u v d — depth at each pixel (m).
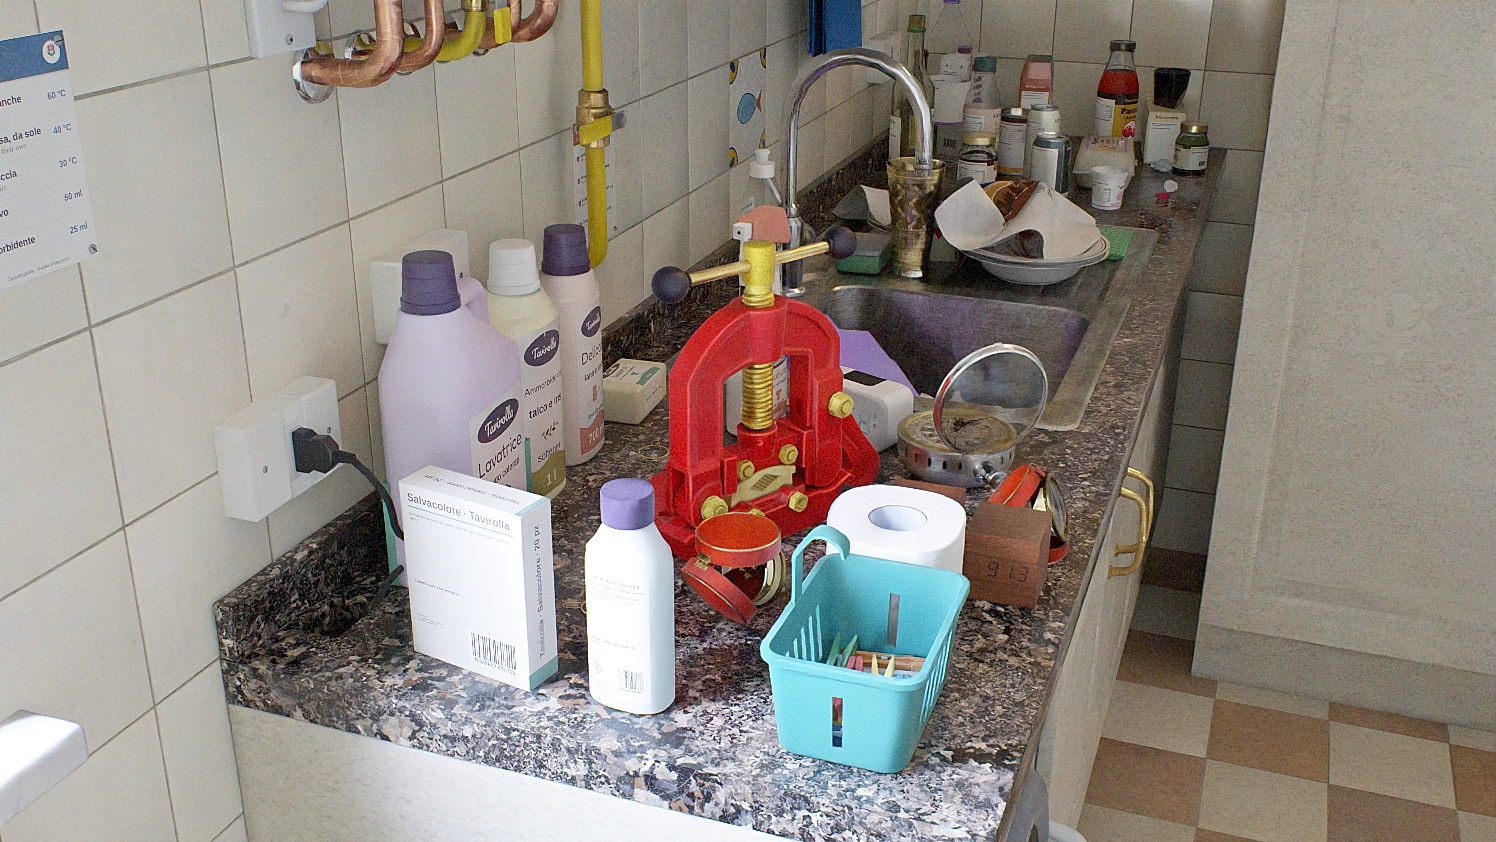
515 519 1.081
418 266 1.179
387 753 1.148
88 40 0.962
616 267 1.783
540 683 1.145
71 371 0.988
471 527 1.108
